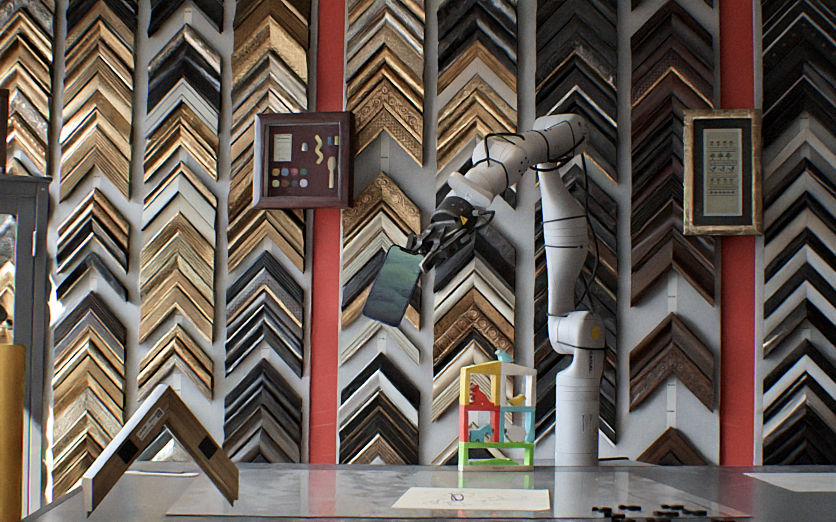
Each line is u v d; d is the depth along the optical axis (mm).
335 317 3870
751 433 3593
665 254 3644
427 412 3782
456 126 3796
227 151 3961
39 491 3418
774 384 3576
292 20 3917
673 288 3652
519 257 3751
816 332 3560
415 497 1970
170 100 3987
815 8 3595
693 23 3663
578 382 2911
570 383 2916
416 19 3859
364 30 3867
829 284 3560
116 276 4016
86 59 4060
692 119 3603
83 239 4027
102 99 4039
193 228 3947
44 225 3457
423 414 3784
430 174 3822
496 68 3777
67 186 4046
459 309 3758
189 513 1722
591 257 3694
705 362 3599
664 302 3655
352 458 3802
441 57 3807
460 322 3750
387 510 1806
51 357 4047
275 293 3879
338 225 3885
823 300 3537
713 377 3614
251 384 3883
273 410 3863
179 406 1738
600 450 3669
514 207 3746
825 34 3581
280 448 3853
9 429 2896
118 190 4008
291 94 3908
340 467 2519
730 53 3668
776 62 3606
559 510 1831
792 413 3541
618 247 3692
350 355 3823
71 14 4078
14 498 2898
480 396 2472
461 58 3798
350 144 3783
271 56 3913
